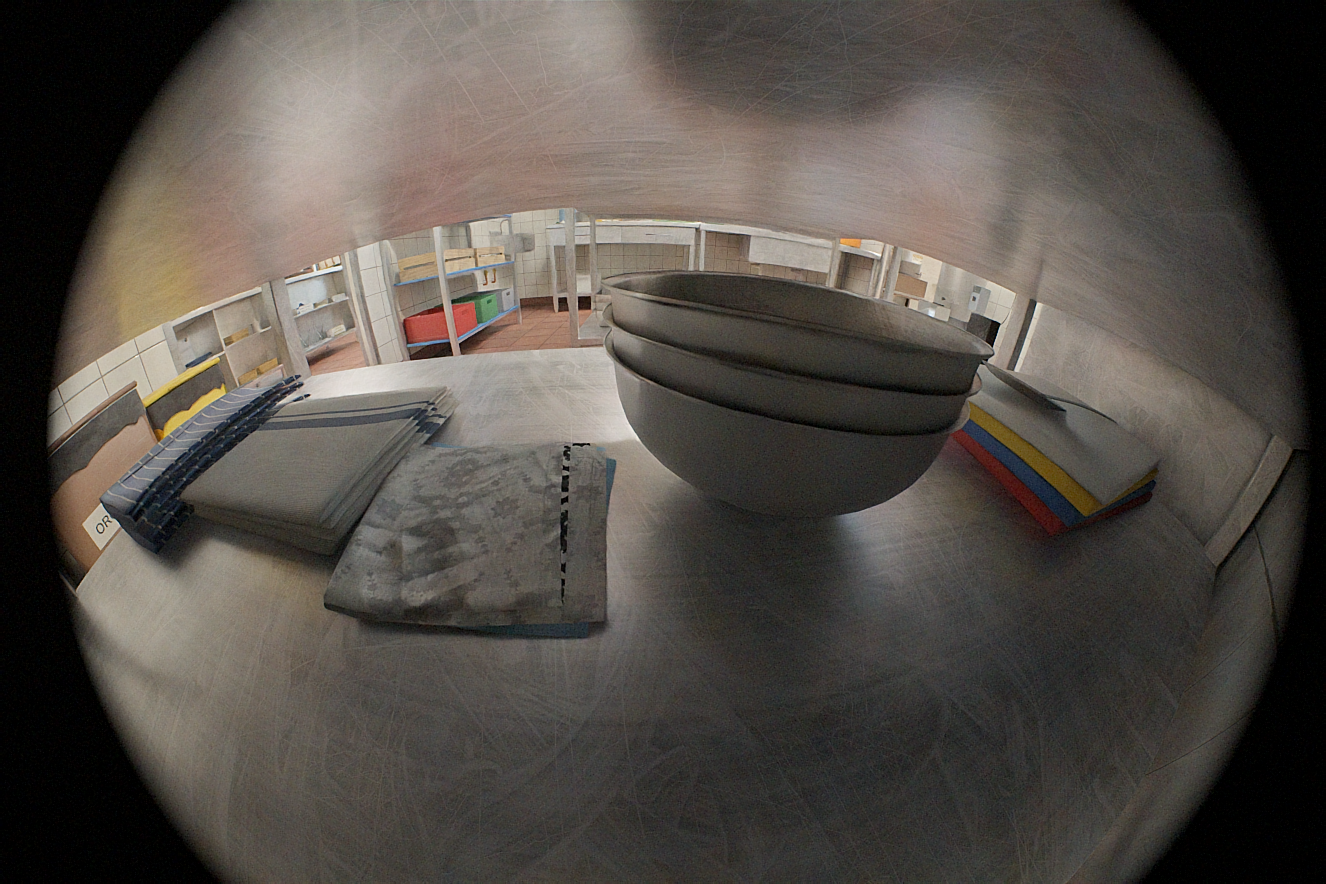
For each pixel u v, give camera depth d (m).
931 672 0.116
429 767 0.074
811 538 0.195
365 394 0.274
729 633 0.143
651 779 0.087
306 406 0.251
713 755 0.096
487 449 0.244
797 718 0.107
